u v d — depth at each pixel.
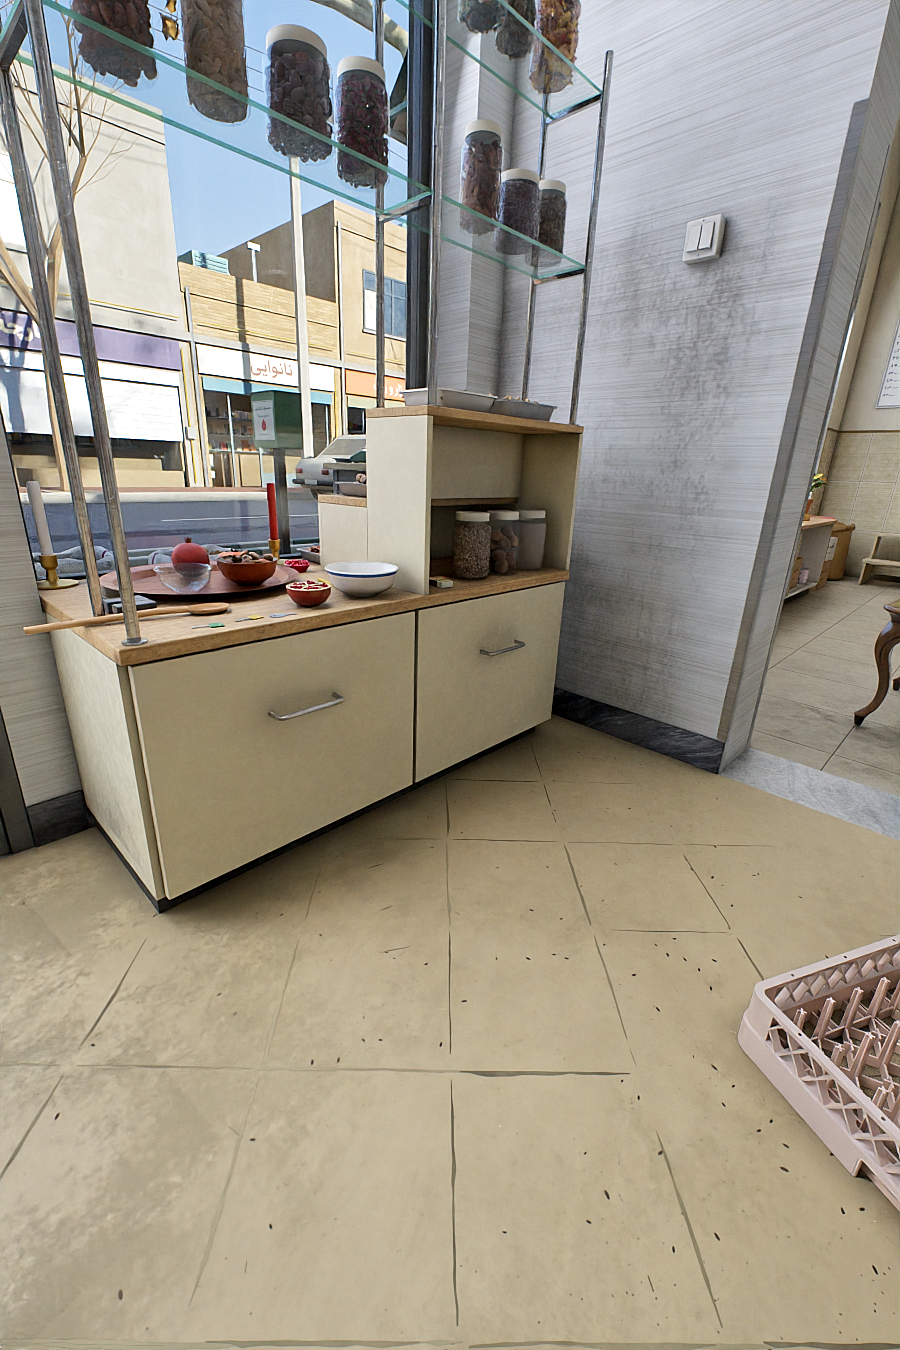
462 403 1.233
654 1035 0.860
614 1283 0.595
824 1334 0.565
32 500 1.148
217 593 1.111
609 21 1.396
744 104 1.249
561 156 1.548
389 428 1.209
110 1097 0.751
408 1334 0.555
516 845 1.285
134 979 0.922
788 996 0.856
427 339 1.822
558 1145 0.716
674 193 1.380
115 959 0.958
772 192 1.248
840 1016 0.901
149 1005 0.879
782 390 1.316
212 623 0.972
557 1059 0.820
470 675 1.440
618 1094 0.777
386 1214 0.644
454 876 1.180
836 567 4.783
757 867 1.240
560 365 1.684
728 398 1.396
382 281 1.170
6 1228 0.621
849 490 4.960
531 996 0.917
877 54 1.091
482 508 1.792
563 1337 0.557
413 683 1.298
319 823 1.205
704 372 1.421
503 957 0.988
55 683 1.171
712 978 0.962
